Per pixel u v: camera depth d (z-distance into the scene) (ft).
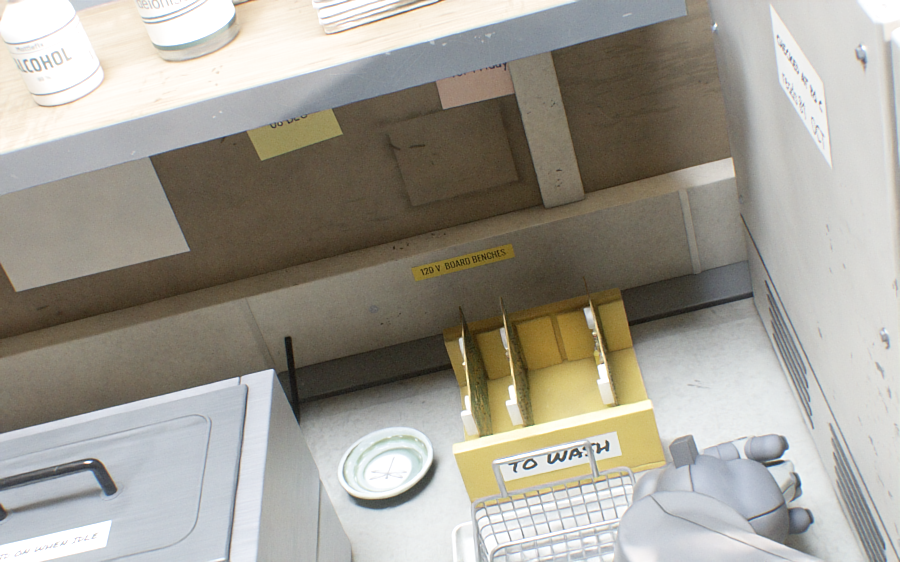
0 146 3.300
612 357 4.321
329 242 4.580
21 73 3.389
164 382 4.758
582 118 4.341
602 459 3.860
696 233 4.488
